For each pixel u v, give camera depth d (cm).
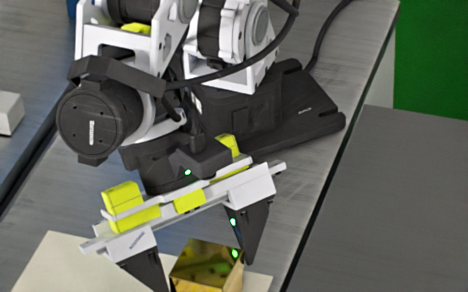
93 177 147.7
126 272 136.7
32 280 136.5
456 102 289.7
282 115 152.3
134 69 117.3
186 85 119.8
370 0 170.1
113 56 124.0
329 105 153.3
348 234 139.3
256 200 128.8
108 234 126.9
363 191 144.0
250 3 140.0
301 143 150.3
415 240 138.2
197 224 141.4
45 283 136.1
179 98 127.0
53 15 170.8
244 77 145.3
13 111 152.9
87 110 116.8
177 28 121.2
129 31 119.1
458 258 136.0
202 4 139.5
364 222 140.5
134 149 125.3
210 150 120.6
